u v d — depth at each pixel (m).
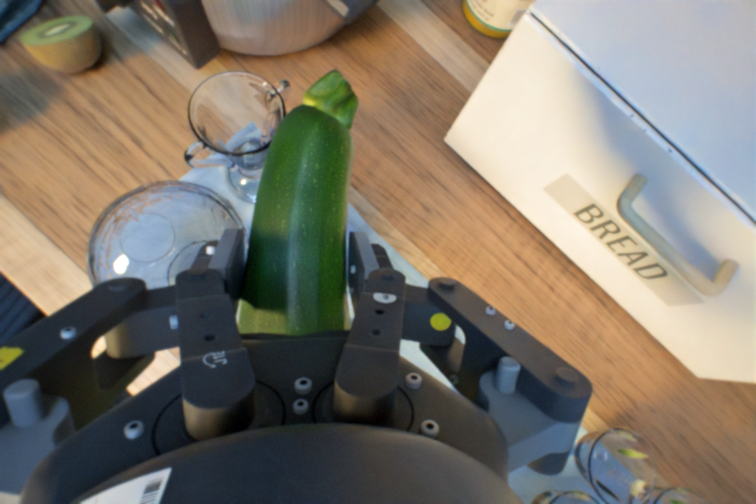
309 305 0.152
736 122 0.293
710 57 0.301
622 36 0.289
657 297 0.399
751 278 0.309
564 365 0.104
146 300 0.118
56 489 0.064
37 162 0.381
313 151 0.159
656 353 0.457
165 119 0.410
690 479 0.436
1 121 0.382
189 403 0.071
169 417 0.079
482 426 0.085
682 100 0.288
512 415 0.097
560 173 0.366
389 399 0.079
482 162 0.433
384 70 0.466
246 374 0.079
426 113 0.465
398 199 0.438
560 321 0.444
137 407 0.080
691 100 0.289
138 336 0.117
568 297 0.452
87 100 0.400
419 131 0.458
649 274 0.383
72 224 0.376
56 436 0.082
